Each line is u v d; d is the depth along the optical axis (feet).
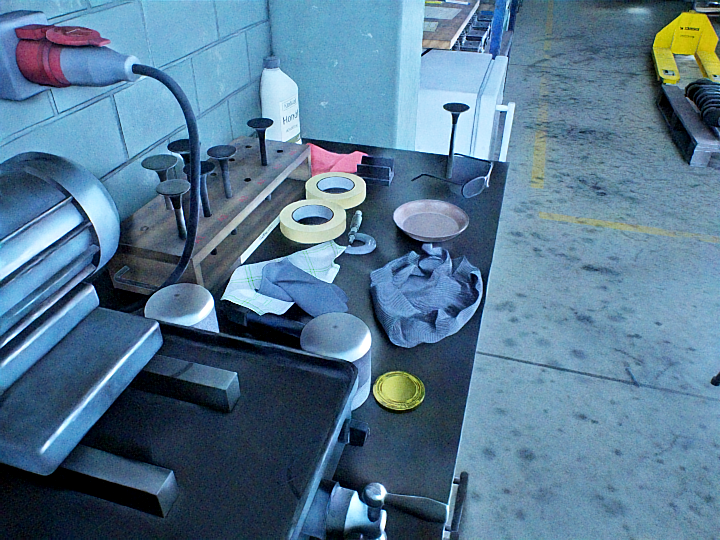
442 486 2.065
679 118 12.138
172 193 2.676
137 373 1.822
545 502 5.062
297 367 2.033
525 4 25.544
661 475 5.298
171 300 2.368
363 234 3.455
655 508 5.019
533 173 10.764
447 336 2.745
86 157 2.927
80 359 1.721
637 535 4.811
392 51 4.490
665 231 9.000
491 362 6.532
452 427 2.288
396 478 2.091
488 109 6.052
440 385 2.478
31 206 1.661
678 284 7.815
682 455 5.484
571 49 18.733
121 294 3.010
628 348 6.738
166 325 2.140
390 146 4.955
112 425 1.815
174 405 1.886
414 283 3.097
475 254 3.349
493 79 6.464
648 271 8.073
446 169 4.334
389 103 4.738
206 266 3.128
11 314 1.554
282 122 4.285
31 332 1.677
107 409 1.870
